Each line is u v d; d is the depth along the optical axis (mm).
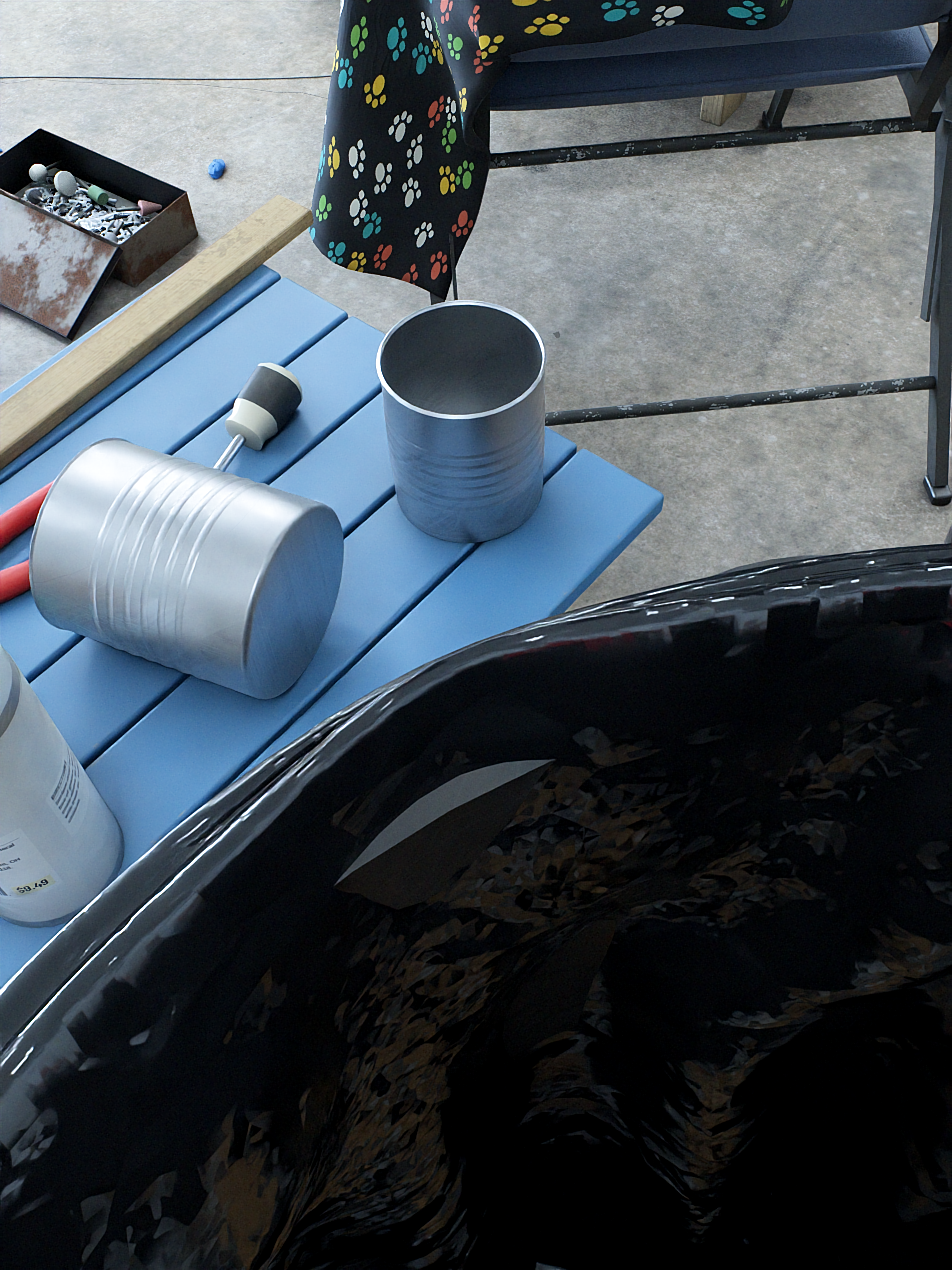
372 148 1219
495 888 349
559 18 1021
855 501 1465
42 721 476
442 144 1226
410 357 649
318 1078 329
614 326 1652
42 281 1703
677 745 317
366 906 314
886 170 1827
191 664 571
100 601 566
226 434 722
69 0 2181
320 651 631
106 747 608
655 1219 646
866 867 366
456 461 612
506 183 1839
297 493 694
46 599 581
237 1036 281
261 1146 300
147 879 258
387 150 1222
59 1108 243
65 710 616
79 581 566
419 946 350
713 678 302
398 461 641
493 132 1914
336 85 1184
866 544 1427
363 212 1270
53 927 551
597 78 1241
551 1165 641
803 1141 661
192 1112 273
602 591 1401
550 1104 573
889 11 1154
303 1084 318
